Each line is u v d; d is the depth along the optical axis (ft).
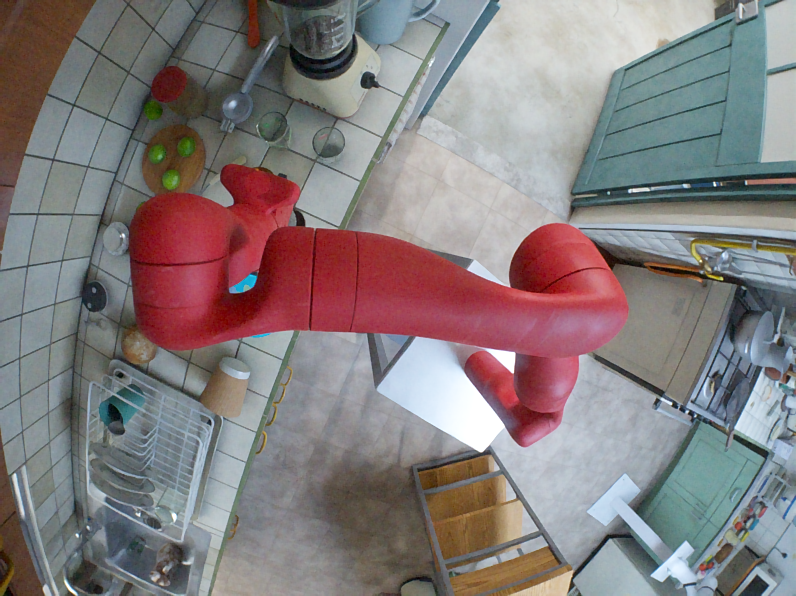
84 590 2.165
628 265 5.559
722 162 2.614
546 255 0.886
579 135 5.495
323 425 5.795
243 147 2.178
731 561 4.887
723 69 2.662
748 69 2.243
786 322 3.200
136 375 2.326
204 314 0.631
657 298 4.642
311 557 6.383
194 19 1.896
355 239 0.699
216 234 0.621
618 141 4.736
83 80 1.260
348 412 5.812
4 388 1.335
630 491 7.488
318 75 1.743
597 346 0.886
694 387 3.451
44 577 1.730
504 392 2.224
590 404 6.597
